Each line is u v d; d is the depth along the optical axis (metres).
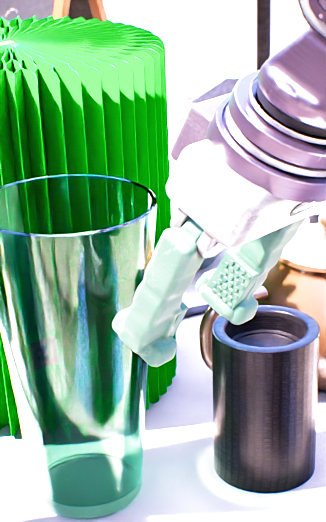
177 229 0.496
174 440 0.798
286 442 0.717
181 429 0.812
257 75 0.478
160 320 0.530
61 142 0.706
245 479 0.733
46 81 0.701
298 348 0.688
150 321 0.529
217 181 0.466
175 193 0.486
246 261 0.575
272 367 0.688
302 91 0.445
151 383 0.839
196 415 0.829
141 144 0.749
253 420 0.709
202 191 0.473
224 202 0.466
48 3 2.867
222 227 0.473
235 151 0.464
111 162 0.738
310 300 0.812
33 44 0.768
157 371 0.831
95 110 0.710
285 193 0.466
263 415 0.705
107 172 0.744
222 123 0.475
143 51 0.746
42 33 0.804
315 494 0.732
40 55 0.743
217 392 0.722
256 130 0.455
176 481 0.751
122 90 0.723
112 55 0.728
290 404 0.704
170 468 0.766
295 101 0.444
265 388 0.696
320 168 0.460
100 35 0.789
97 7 2.880
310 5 0.420
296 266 0.816
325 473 0.754
